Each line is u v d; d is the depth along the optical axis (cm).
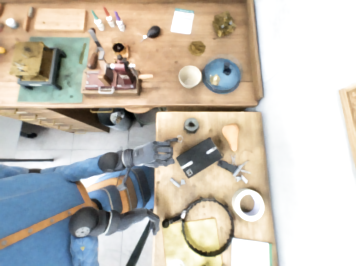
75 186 52.8
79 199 51.2
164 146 49.4
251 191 58.1
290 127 51.6
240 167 60.6
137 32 78.8
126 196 90.7
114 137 160.1
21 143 160.1
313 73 42.9
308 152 44.5
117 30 79.2
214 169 63.6
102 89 68.2
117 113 148.1
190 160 53.7
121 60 50.9
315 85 42.3
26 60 64.5
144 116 164.0
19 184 39.5
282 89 55.5
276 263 57.1
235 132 60.0
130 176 108.4
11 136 119.3
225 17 72.7
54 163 155.9
